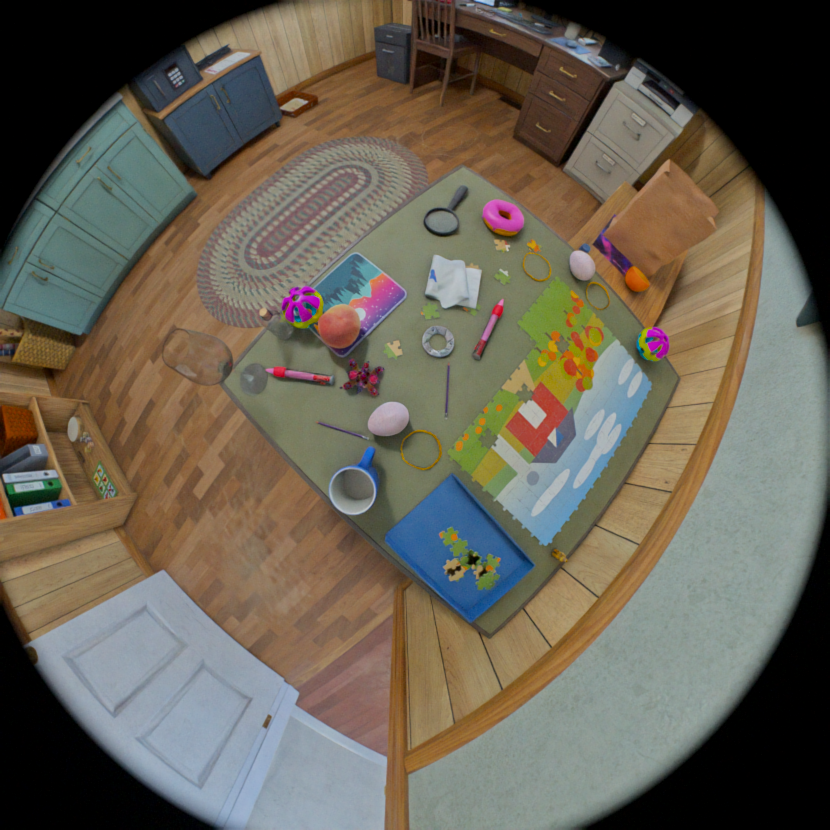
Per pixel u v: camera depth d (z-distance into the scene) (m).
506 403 0.520
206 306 1.272
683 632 0.219
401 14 0.974
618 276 0.770
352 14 0.886
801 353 0.213
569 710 0.265
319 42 1.021
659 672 0.206
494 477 0.515
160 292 1.283
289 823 0.508
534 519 0.511
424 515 0.511
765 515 0.199
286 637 1.210
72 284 0.927
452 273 0.510
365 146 1.314
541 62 0.708
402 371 0.524
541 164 1.316
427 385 0.523
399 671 0.651
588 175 1.201
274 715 0.955
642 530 0.419
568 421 0.518
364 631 1.210
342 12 0.840
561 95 0.828
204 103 0.819
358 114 1.335
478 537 0.509
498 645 0.506
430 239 0.535
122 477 1.217
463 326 0.527
